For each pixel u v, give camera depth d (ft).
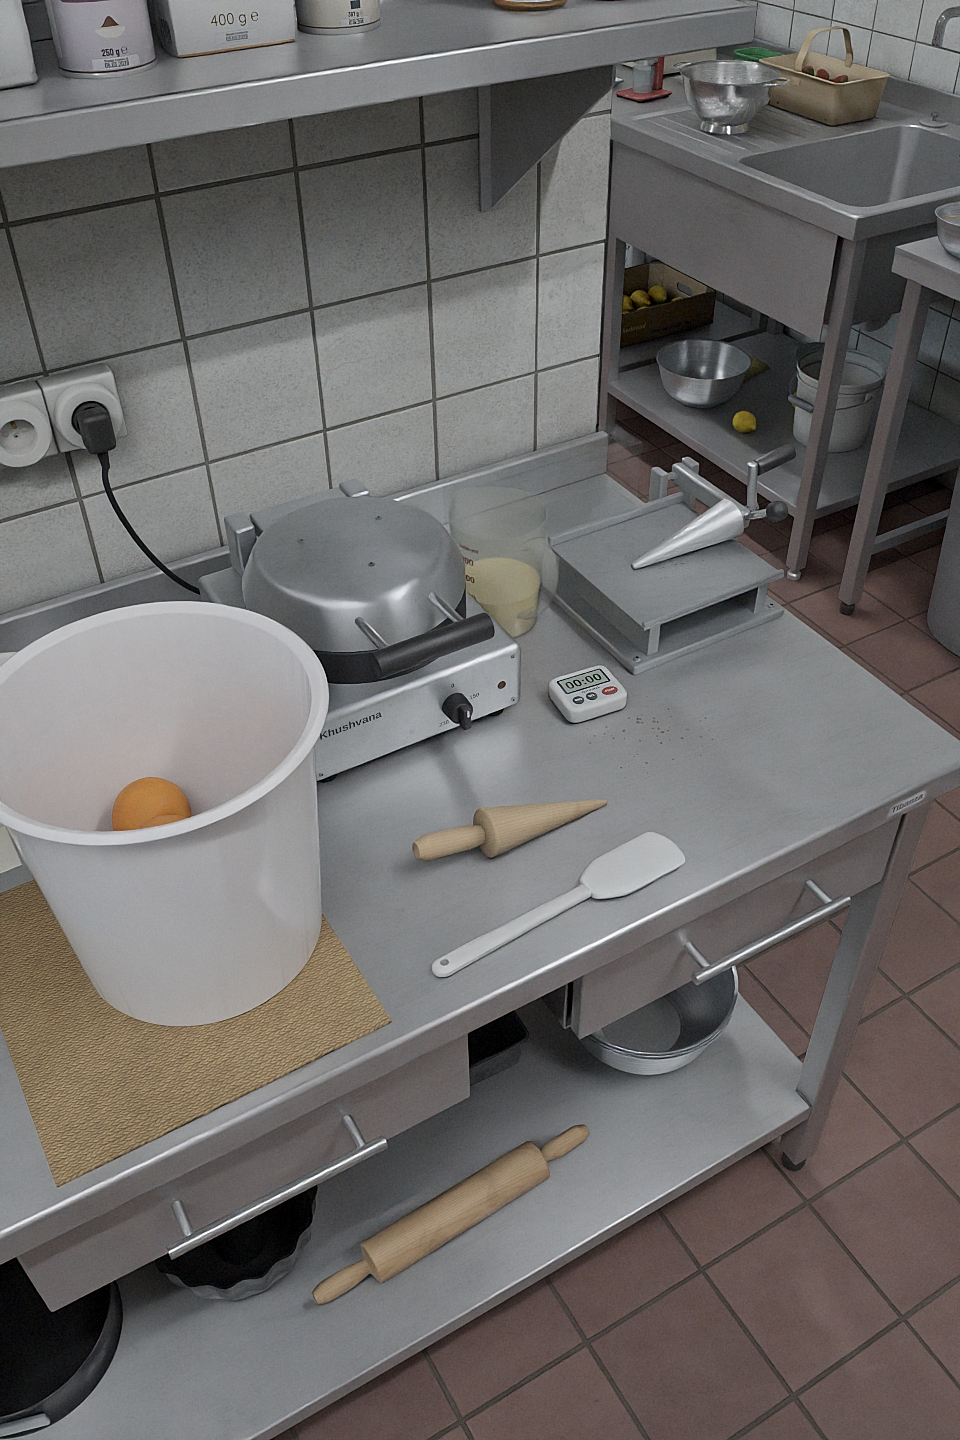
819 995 6.780
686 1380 5.255
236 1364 4.723
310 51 3.243
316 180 4.103
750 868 3.695
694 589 4.455
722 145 9.158
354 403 4.695
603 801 3.885
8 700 3.096
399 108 4.103
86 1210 2.967
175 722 3.502
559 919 3.551
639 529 4.772
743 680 4.370
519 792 3.957
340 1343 4.778
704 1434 5.088
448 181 4.352
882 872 4.394
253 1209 3.266
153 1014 3.234
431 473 5.085
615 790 3.955
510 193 4.507
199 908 2.912
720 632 4.525
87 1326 4.829
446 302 4.641
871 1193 5.889
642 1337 5.397
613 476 11.186
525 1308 5.506
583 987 3.757
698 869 3.688
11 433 3.977
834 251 8.122
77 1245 3.177
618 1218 5.148
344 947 3.488
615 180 9.946
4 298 3.812
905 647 9.164
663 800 3.916
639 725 4.195
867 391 9.753
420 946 3.485
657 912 3.569
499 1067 5.636
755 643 4.534
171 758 3.575
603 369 11.188
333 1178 5.312
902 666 8.991
